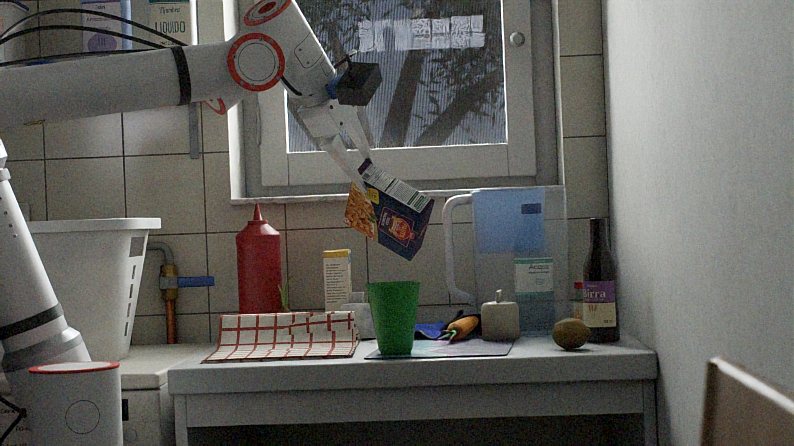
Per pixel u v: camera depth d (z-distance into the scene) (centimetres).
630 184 219.2
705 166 150.2
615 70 234.3
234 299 257.2
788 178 111.9
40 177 259.0
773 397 69.1
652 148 191.9
